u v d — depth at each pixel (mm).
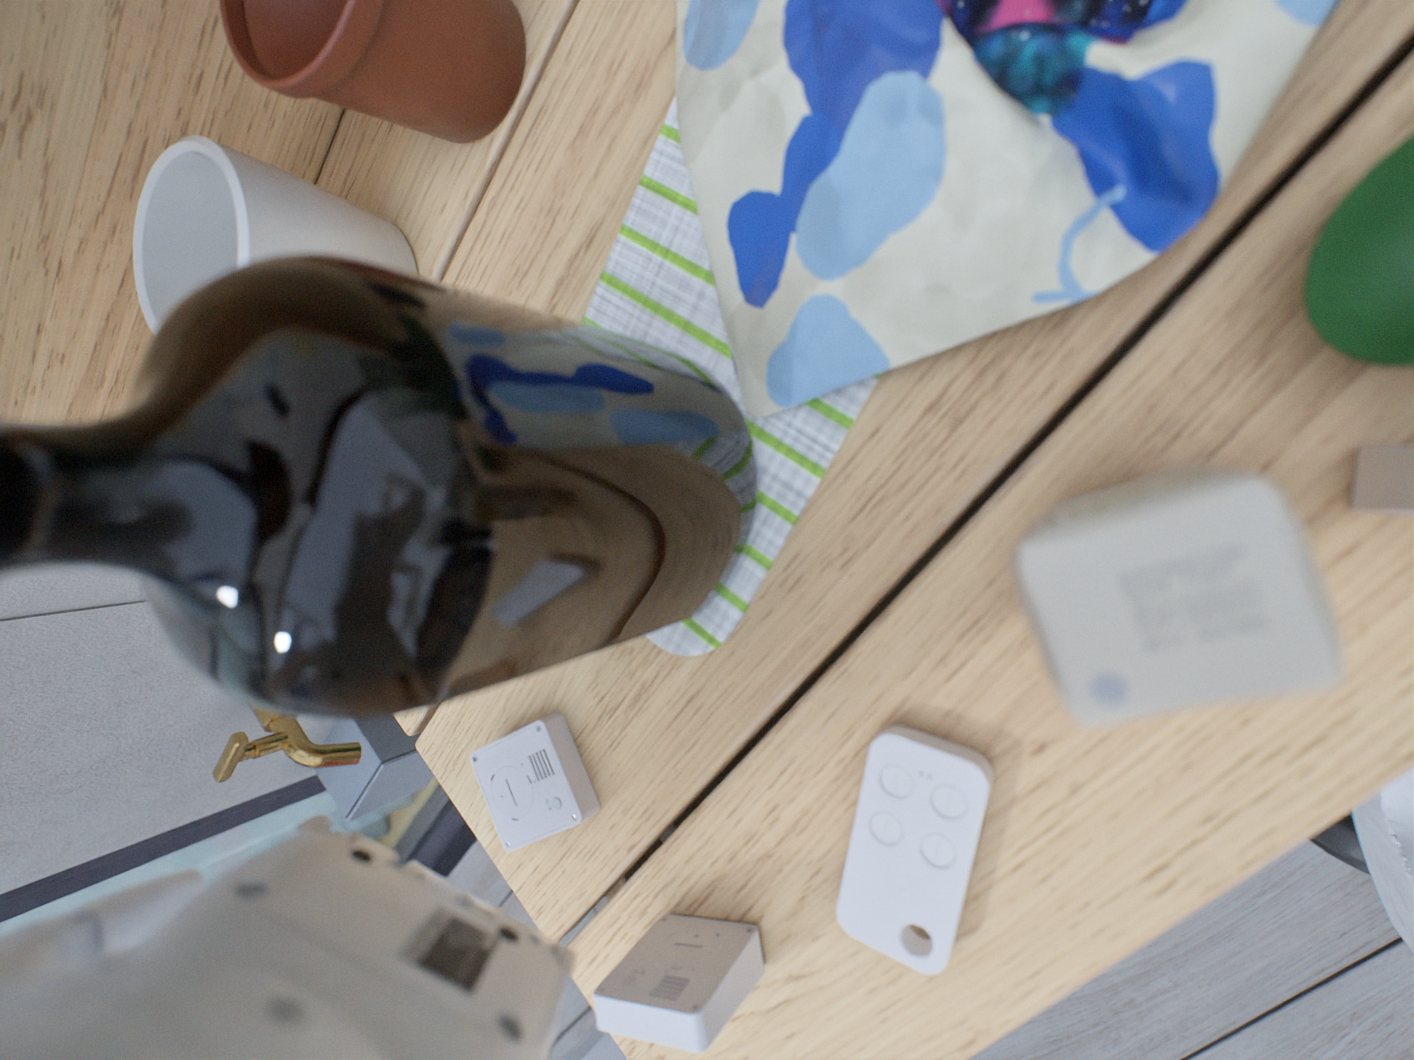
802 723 256
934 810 224
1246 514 105
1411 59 168
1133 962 988
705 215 247
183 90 304
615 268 279
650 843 299
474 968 144
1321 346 179
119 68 285
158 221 302
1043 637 121
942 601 229
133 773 636
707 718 275
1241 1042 933
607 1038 709
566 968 175
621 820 300
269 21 271
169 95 302
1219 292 188
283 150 347
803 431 246
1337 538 180
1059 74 180
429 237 331
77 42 272
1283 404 184
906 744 227
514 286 308
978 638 224
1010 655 220
